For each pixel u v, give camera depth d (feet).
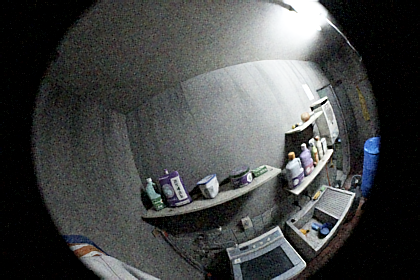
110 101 1.756
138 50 1.094
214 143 2.350
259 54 2.218
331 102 2.449
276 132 2.261
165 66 1.825
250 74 2.514
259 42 1.690
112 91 1.550
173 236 2.071
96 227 0.439
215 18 0.951
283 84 2.406
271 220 1.922
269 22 0.935
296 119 2.244
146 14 0.495
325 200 1.182
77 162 0.692
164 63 1.727
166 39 1.163
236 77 2.526
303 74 2.402
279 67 2.497
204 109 2.467
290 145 2.180
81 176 0.690
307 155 1.668
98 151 1.310
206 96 2.507
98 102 1.468
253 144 2.278
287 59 2.509
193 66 2.189
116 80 1.380
